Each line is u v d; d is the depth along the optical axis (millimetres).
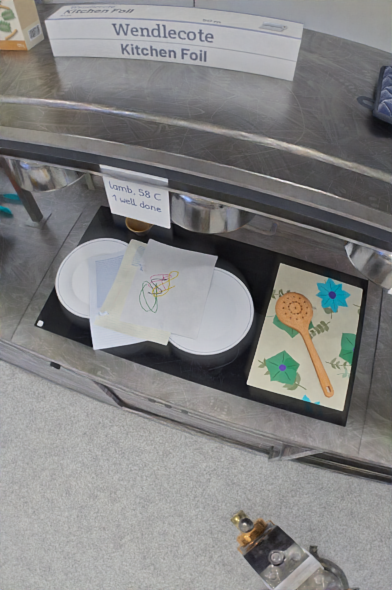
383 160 338
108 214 1182
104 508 1588
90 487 1629
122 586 1425
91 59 413
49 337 994
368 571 1458
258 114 361
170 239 1142
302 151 285
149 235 1147
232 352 988
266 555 1099
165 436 1754
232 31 354
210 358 979
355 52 445
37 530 1516
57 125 350
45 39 449
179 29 364
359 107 378
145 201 391
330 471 1592
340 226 335
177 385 948
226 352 987
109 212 1185
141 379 952
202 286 1057
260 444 1500
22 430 1731
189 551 1514
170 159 326
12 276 1077
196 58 396
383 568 1461
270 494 1640
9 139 346
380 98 366
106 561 1475
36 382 1846
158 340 971
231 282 1063
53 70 403
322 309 1047
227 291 1059
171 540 1535
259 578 1459
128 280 1056
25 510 1555
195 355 982
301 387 948
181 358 977
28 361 1383
